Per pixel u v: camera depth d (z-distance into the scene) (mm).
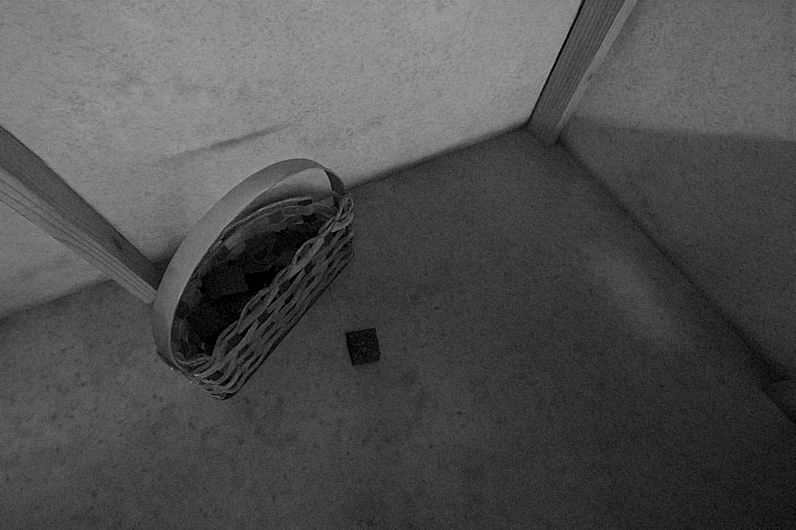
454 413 767
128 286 765
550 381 804
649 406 789
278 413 753
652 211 940
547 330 855
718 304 882
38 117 538
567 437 755
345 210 689
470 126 1022
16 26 452
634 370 822
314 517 677
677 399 797
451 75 837
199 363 553
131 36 509
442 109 915
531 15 800
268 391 771
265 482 698
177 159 694
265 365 795
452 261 925
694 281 913
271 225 831
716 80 718
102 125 585
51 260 748
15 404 741
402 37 701
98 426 729
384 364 806
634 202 975
